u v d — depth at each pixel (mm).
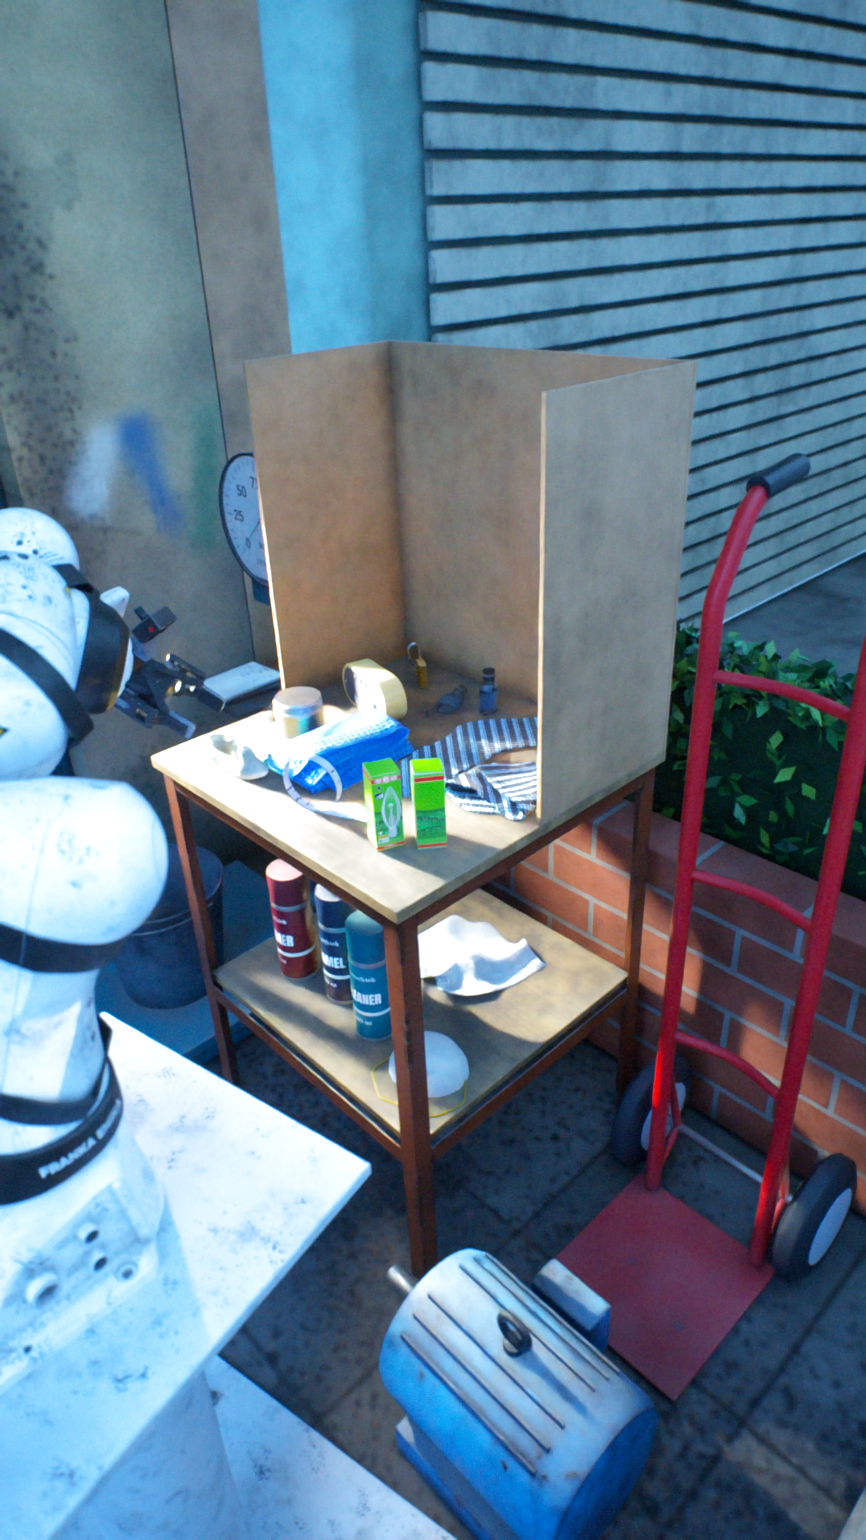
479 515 1530
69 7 1623
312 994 1630
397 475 1636
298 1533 1196
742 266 3094
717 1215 1566
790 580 4022
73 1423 643
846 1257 1493
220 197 1905
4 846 573
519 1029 1539
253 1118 859
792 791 1534
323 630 1635
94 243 1772
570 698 1225
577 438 1073
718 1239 1520
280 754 1415
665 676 1366
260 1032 1597
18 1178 665
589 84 2413
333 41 1959
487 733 1498
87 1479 613
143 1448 838
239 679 2121
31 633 713
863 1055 1436
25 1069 637
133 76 1725
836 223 3391
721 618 1133
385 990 1484
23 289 1716
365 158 2094
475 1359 1167
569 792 1293
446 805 1327
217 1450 943
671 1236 1528
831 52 3053
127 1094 890
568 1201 1601
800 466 1142
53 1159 672
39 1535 587
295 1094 1824
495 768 1380
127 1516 882
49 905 578
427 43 2067
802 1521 1194
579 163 2475
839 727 1412
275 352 2097
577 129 2434
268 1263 738
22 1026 618
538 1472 1076
